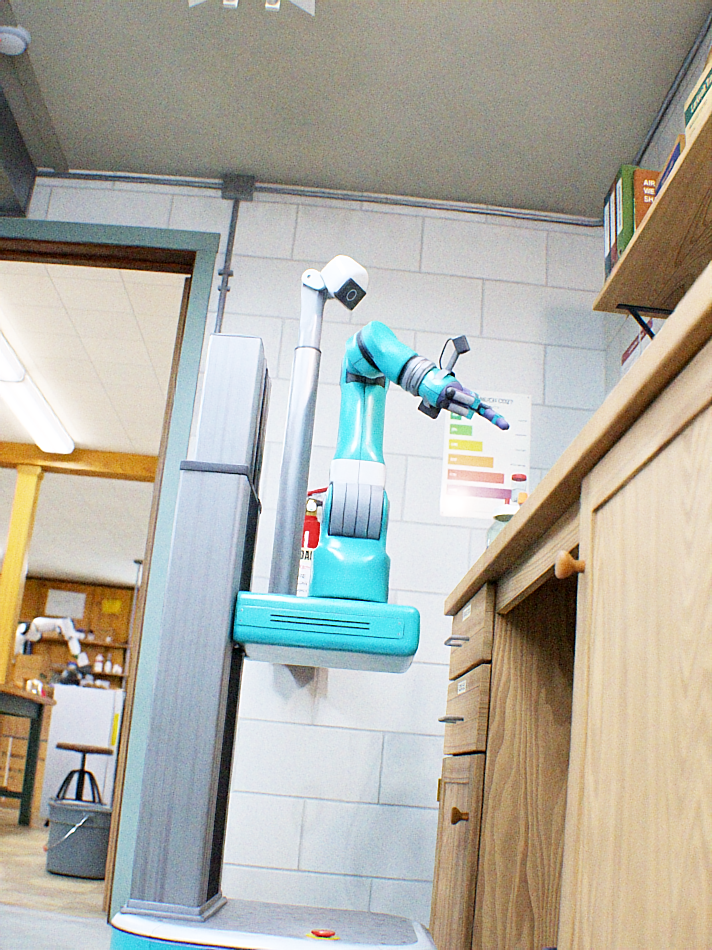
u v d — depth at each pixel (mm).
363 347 1622
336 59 2740
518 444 3172
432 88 2827
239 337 1718
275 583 1862
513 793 1785
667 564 905
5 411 5942
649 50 2564
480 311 3291
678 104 2648
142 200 3357
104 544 9427
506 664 1847
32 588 11578
